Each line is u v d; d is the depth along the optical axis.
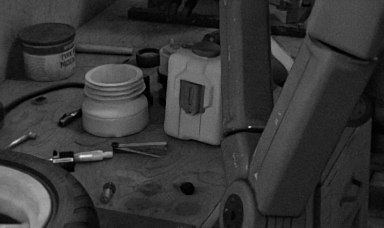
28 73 2.301
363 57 1.433
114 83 2.109
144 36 2.528
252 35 1.734
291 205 1.602
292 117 1.520
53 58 2.267
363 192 3.036
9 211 1.652
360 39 1.425
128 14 2.641
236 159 1.676
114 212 1.749
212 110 1.931
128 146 1.956
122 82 2.107
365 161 3.002
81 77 2.306
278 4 1.866
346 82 1.480
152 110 2.134
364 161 2.988
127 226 1.706
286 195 1.584
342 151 2.707
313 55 1.475
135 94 2.026
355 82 1.485
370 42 1.423
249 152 1.663
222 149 1.723
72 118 2.091
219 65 1.901
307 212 2.507
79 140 2.017
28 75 2.304
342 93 1.490
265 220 1.601
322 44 1.460
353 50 1.434
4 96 2.224
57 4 2.490
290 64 1.975
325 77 1.464
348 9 1.419
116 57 2.408
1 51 2.282
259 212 1.596
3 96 2.224
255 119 1.694
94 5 2.672
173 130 1.986
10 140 2.027
